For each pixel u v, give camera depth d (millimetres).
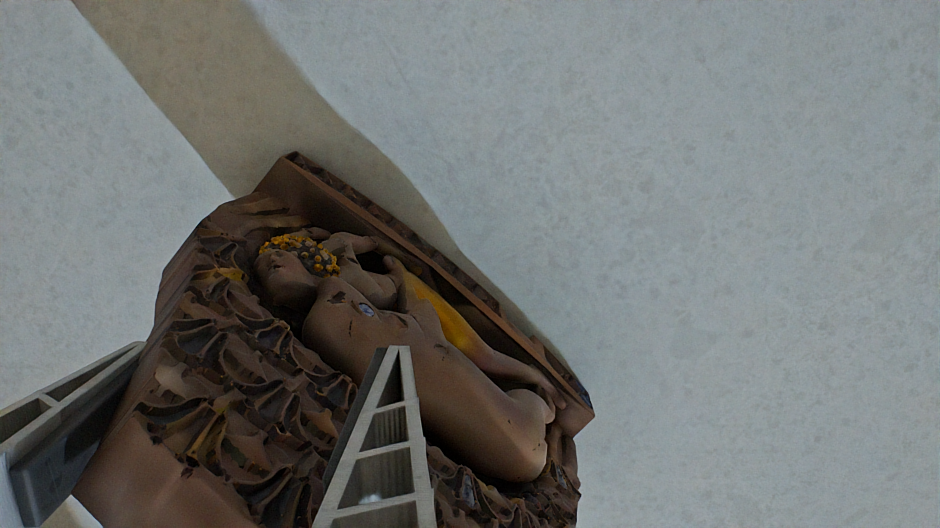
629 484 188
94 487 75
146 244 170
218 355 92
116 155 163
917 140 158
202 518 73
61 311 176
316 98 158
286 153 162
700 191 163
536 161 162
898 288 169
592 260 169
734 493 188
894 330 173
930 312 171
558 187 163
